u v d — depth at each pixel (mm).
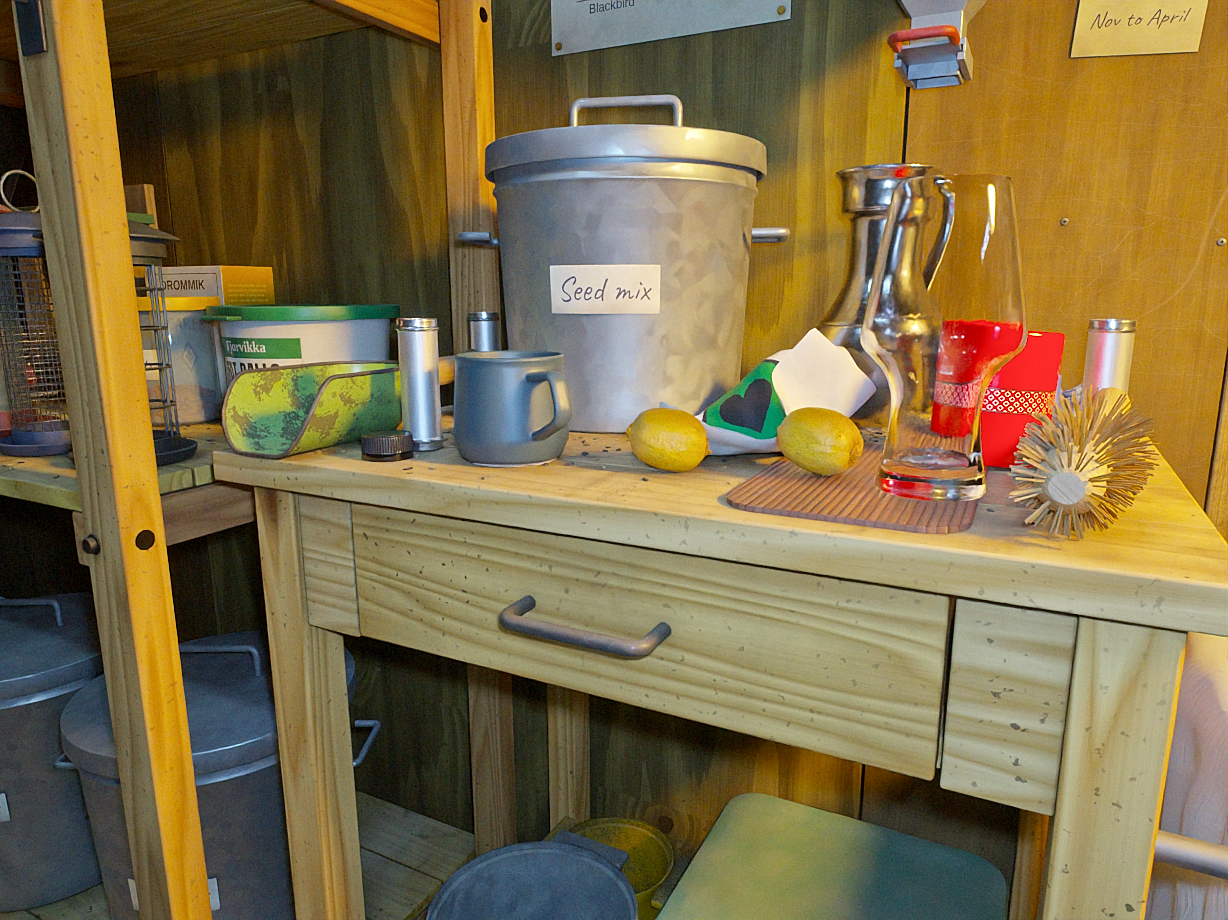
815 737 465
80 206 560
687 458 537
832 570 418
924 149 820
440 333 1150
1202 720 551
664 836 1027
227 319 836
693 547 453
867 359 687
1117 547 390
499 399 554
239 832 858
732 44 890
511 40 1014
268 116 1228
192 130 1310
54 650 1035
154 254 705
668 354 692
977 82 788
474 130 940
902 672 434
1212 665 592
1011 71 773
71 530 1698
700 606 484
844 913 777
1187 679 601
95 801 851
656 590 496
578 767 1110
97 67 561
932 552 393
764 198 904
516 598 549
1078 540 383
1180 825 581
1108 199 756
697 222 675
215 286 1091
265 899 890
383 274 1179
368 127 1143
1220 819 511
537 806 1227
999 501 477
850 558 413
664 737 1097
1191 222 730
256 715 876
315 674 670
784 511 445
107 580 627
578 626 529
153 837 666
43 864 1041
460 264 984
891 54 818
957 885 813
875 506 453
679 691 502
